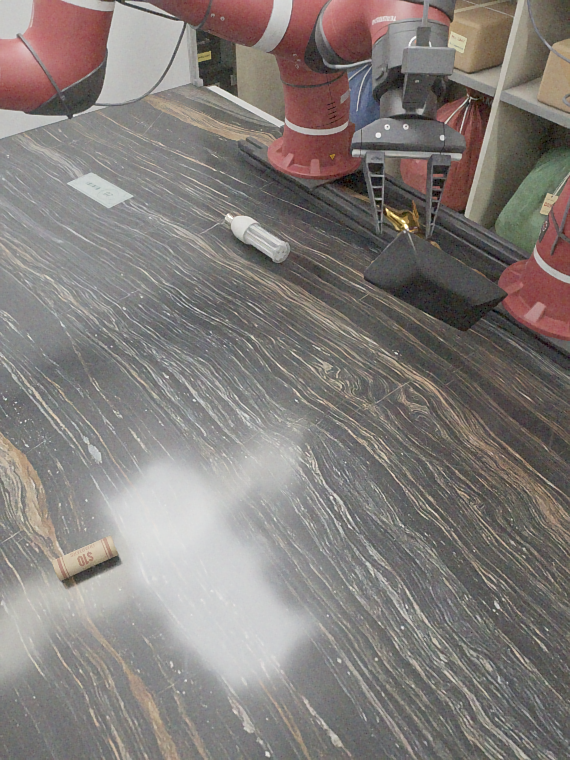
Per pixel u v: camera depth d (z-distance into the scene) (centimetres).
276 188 132.1
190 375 93.3
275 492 79.3
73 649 64.9
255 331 100.4
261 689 62.6
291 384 92.4
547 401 91.0
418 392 91.8
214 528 75.5
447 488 80.2
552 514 77.6
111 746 58.5
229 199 128.6
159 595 69.4
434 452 84.2
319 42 74.2
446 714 61.2
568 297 91.9
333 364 95.5
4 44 75.0
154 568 71.7
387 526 76.1
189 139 147.7
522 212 212.2
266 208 126.4
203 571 71.6
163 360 95.4
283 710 61.2
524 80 197.5
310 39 89.4
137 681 62.9
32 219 122.4
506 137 211.5
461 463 83.0
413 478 81.2
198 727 60.0
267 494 79.0
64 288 107.3
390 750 58.8
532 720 60.8
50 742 58.5
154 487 79.4
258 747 58.8
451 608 69.0
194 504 77.8
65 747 58.3
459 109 224.3
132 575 71.0
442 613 68.5
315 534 75.2
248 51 290.5
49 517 76.0
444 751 58.8
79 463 81.7
